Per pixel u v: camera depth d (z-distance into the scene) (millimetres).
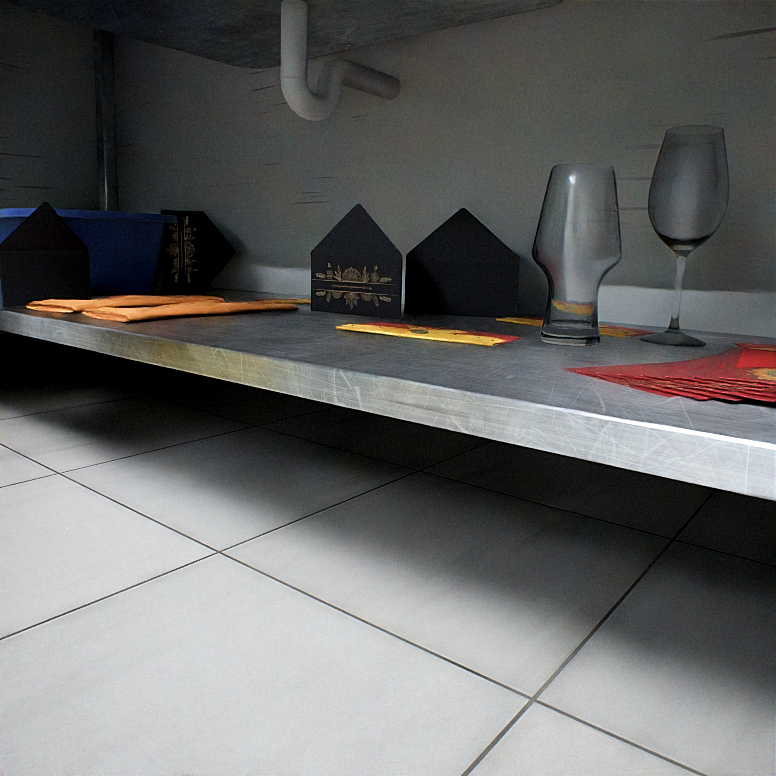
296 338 669
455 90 1070
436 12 873
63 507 727
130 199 1708
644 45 879
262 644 486
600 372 496
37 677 436
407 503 772
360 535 681
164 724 398
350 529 695
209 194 1501
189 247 1377
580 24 928
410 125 1135
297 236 1344
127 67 1637
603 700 431
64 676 438
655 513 758
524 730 402
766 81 795
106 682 435
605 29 907
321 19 912
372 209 1213
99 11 885
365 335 708
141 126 1632
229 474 853
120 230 1182
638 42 883
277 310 960
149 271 1257
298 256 1350
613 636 507
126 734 387
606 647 492
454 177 1096
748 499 809
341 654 477
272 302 1018
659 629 517
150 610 526
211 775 359
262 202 1395
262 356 559
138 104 1628
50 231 991
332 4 854
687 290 893
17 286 945
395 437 1047
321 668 460
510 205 1040
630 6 882
